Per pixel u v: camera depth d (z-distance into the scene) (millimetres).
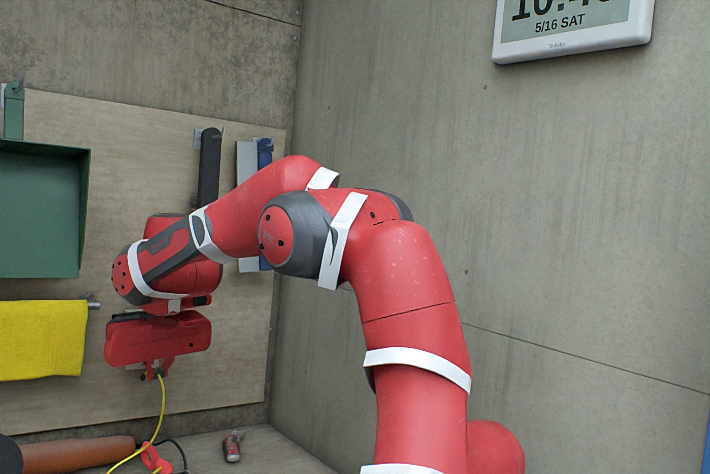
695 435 738
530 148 945
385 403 664
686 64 762
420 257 681
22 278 1171
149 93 1291
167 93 1314
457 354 668
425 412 634
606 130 846
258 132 1435
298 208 705
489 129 1011
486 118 1017
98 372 1274
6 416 1178
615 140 835
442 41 1105
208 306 1406
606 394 831
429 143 1122
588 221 863
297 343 1451
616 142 833
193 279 1028
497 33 966
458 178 1062
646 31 786
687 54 762
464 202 1049
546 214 918
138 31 1265
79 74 1207
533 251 934
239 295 1450
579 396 863
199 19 1338
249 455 1343
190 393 1401
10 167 1102
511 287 964
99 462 1202
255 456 1341
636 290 804
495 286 990
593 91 863
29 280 1179
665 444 766
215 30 1363
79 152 1132
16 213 1097
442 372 646
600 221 848
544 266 917
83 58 1208
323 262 703
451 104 1082
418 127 1147
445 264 1079
